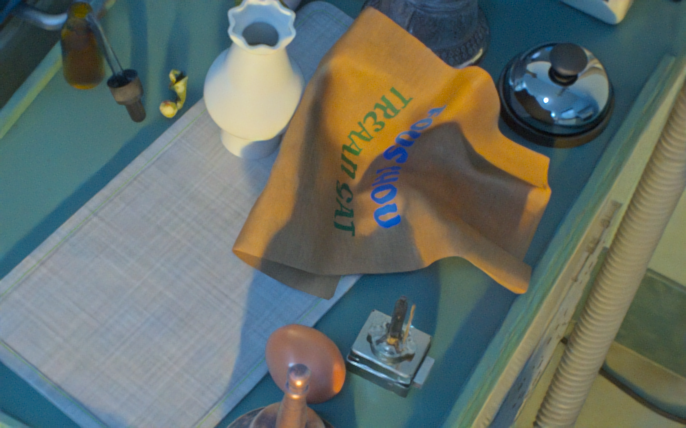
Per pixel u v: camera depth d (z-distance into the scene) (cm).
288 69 106.7
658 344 184.6
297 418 93.8
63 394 103.2
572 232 110.8
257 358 105.3
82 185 111.3
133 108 112.7
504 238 111.0
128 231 109.3
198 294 107.3
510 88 114.9
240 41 103.1
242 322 106.5
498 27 120.1
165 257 108.5
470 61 117.0
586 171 114.4
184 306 106.8
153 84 115.7
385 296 108.5
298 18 118.9
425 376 104.5
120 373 104.2
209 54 117.3
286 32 104.4
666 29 120.9
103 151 112.7
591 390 185.5
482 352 105.9
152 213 110.1
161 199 110.7
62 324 105.6
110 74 115.9
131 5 119.0
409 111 109.6
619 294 145.6
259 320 106.6
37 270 107.4
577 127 114.1
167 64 116.6
